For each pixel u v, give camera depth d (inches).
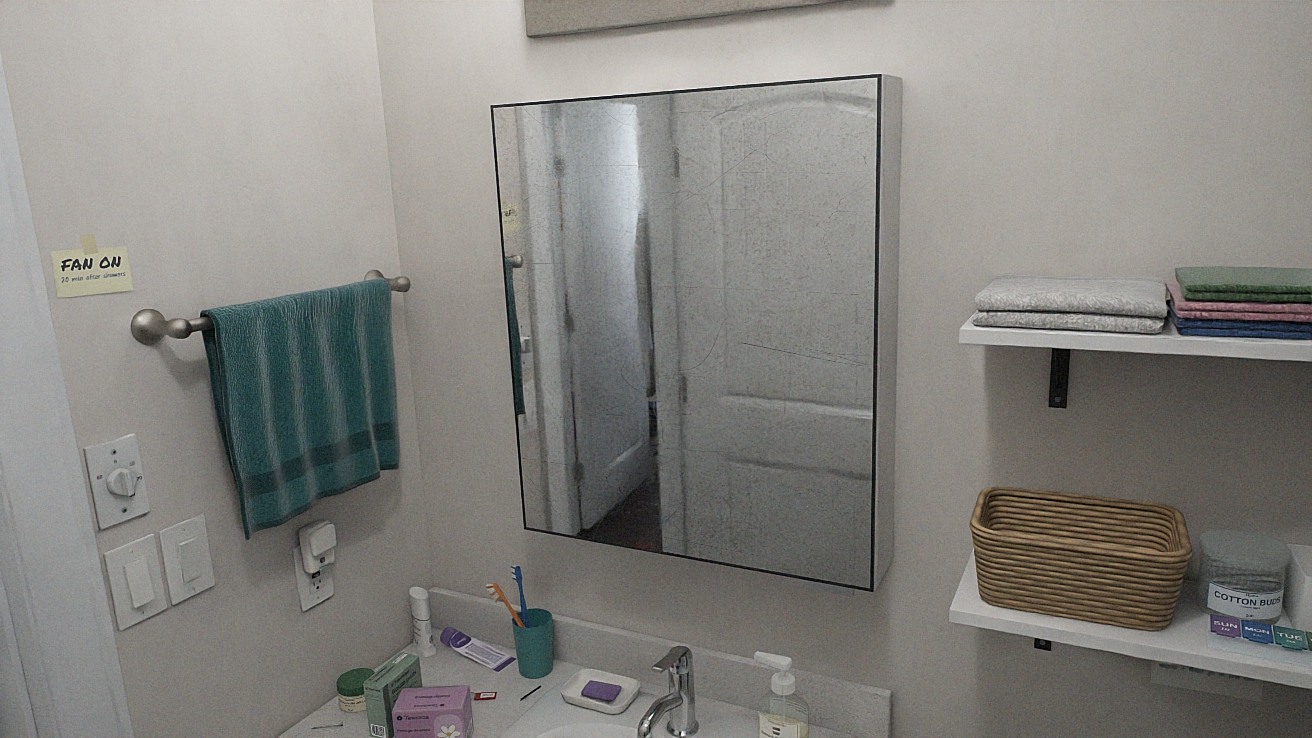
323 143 59.57
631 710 59.39
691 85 53.18
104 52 46.54
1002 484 50.02
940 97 47.07
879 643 55.60
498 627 68.69
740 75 51.70
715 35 51.85
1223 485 45.04
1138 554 40.75
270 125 55.81
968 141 46.92
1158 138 43.04
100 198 46.87
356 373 59.11
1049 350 47.37
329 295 56.89
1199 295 37.47
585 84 56.36
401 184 64.88
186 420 52.10
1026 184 46.12
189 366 52.03
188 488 52.51
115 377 48.22
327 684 63.12
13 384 43.28
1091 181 44.74
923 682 54.83
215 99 52.35
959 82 46.50
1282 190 41.28
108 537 48.47
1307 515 43.67
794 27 49.71
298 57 57.33
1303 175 40.80
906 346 50.77
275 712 59.24
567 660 66.21
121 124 47.58
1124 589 41.62
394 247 66.03
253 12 54.20
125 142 47.84
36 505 44.59
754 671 58.94
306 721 60.52
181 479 52.07
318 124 59.10
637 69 54.53
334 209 60.78
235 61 53.34
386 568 67.56
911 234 49.29
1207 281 37.93
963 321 49.05
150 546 50.42
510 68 58.58
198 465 52.98
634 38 54.17
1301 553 43.46
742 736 56.25
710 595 60.52
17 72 42.99
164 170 49.88
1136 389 45.88
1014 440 49.20
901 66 47.61
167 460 51.21
